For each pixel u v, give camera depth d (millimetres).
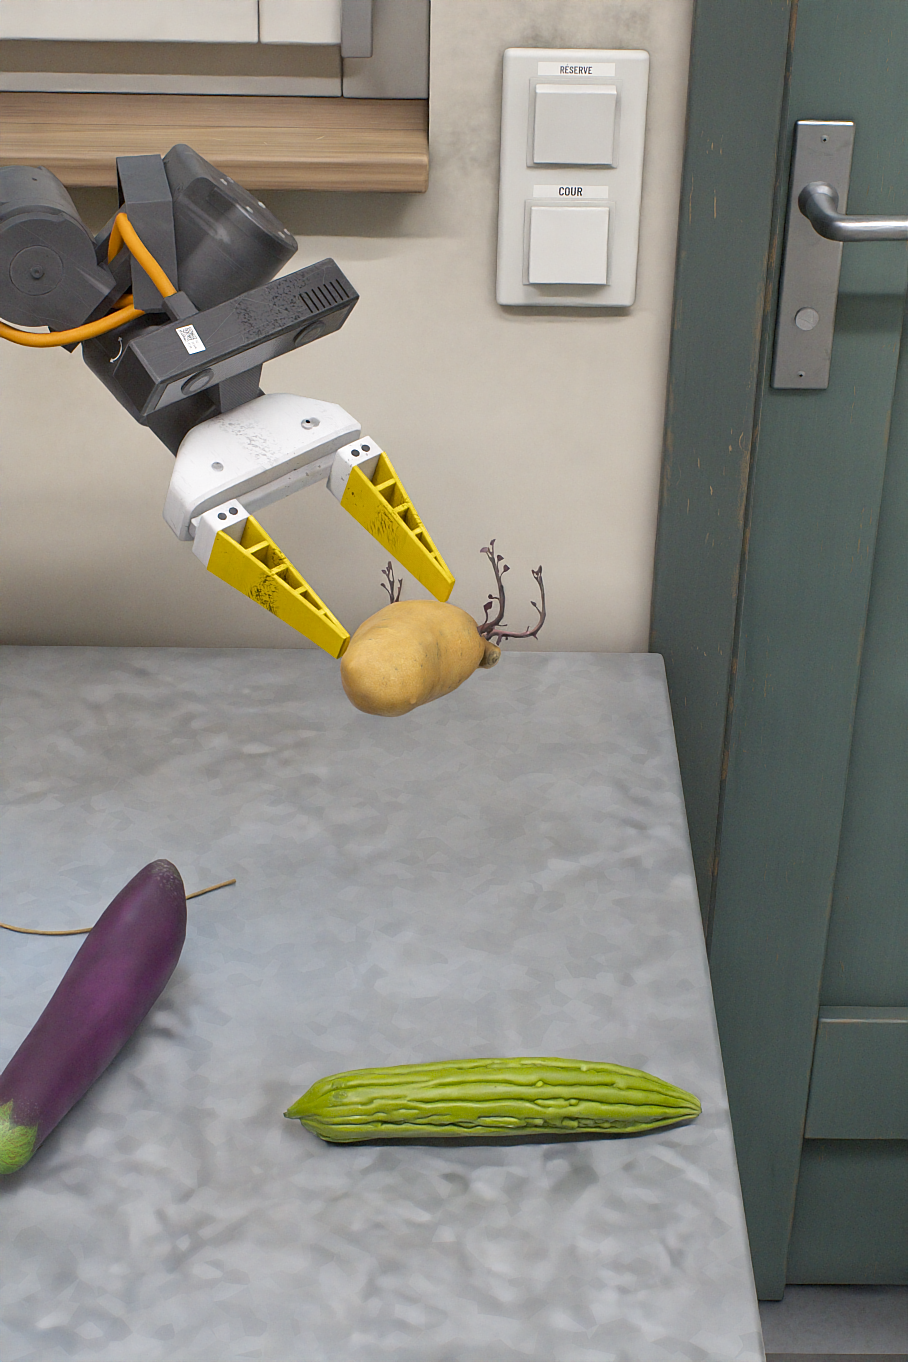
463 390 1542
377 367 1533
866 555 1895
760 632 1929
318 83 1504
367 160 1434
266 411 1277
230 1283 1158
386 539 1278
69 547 1596
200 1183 1211
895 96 1710
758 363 1534
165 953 1300
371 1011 1318
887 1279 2314
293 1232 1185
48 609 1619
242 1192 1206
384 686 1177
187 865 1419
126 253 1263
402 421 1552
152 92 1506
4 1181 1209
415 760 1509
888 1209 2269
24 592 1612
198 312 1222
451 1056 1290
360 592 1615
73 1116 1247
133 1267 1165
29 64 1496
